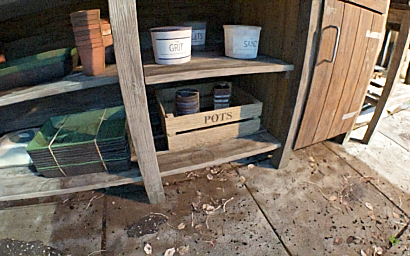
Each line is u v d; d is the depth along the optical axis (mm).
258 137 817
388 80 756
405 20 595
